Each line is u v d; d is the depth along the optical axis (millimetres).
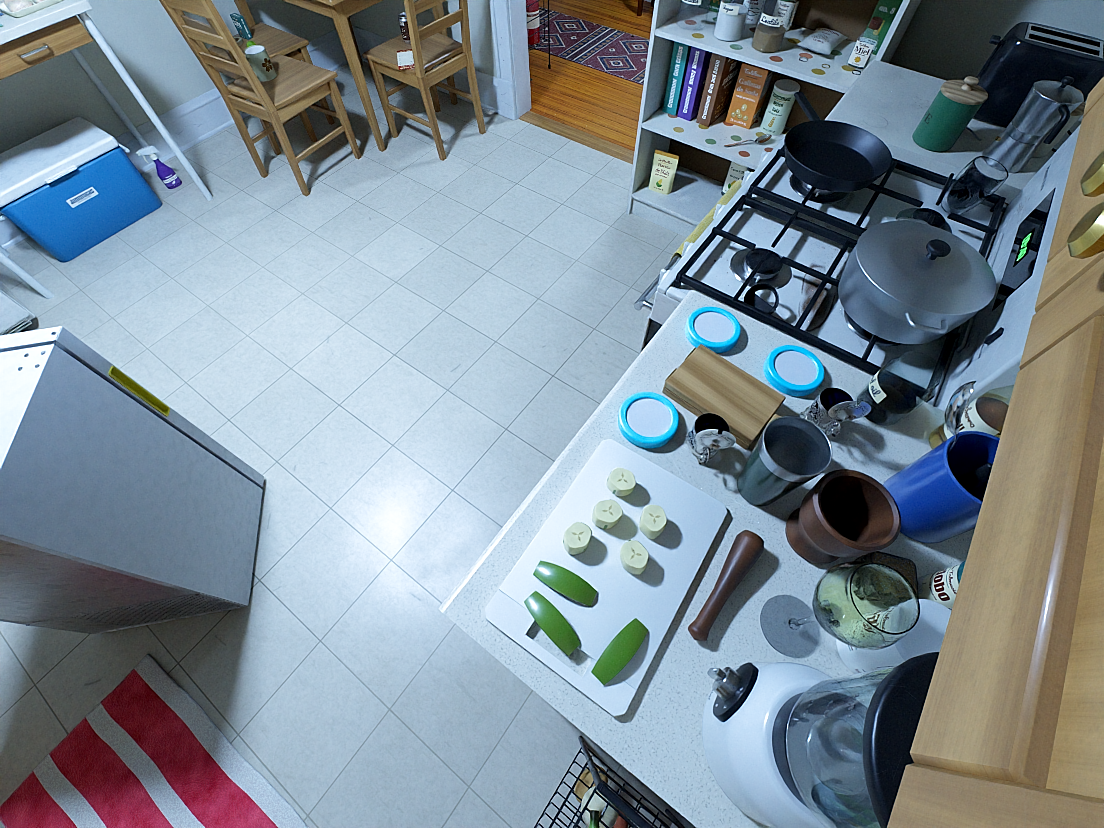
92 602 1216
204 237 2429
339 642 1469
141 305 2194
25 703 1385
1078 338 243
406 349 2047
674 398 827
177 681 1416
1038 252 825
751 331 913
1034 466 219
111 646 1464
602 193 2574
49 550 915
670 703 606
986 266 848
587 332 2085
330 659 1445
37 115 2277
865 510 649
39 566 969
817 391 842
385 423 1863
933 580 616
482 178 2651
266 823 1237
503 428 1847
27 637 1477
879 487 618
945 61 1639
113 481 1084
